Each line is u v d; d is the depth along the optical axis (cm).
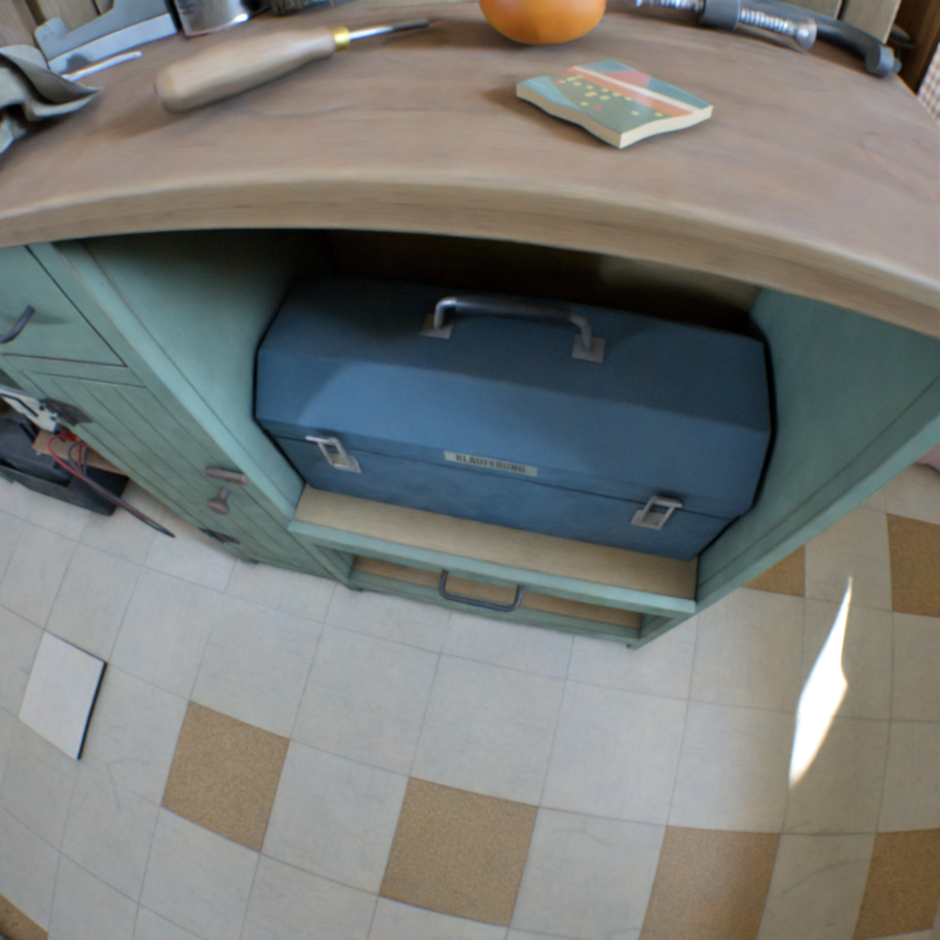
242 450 51.0
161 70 17.5
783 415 41.1
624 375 44.5
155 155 19.6
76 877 72.8
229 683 91.4
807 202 15.2
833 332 32.9
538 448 45.9
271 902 73.2
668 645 90.0
